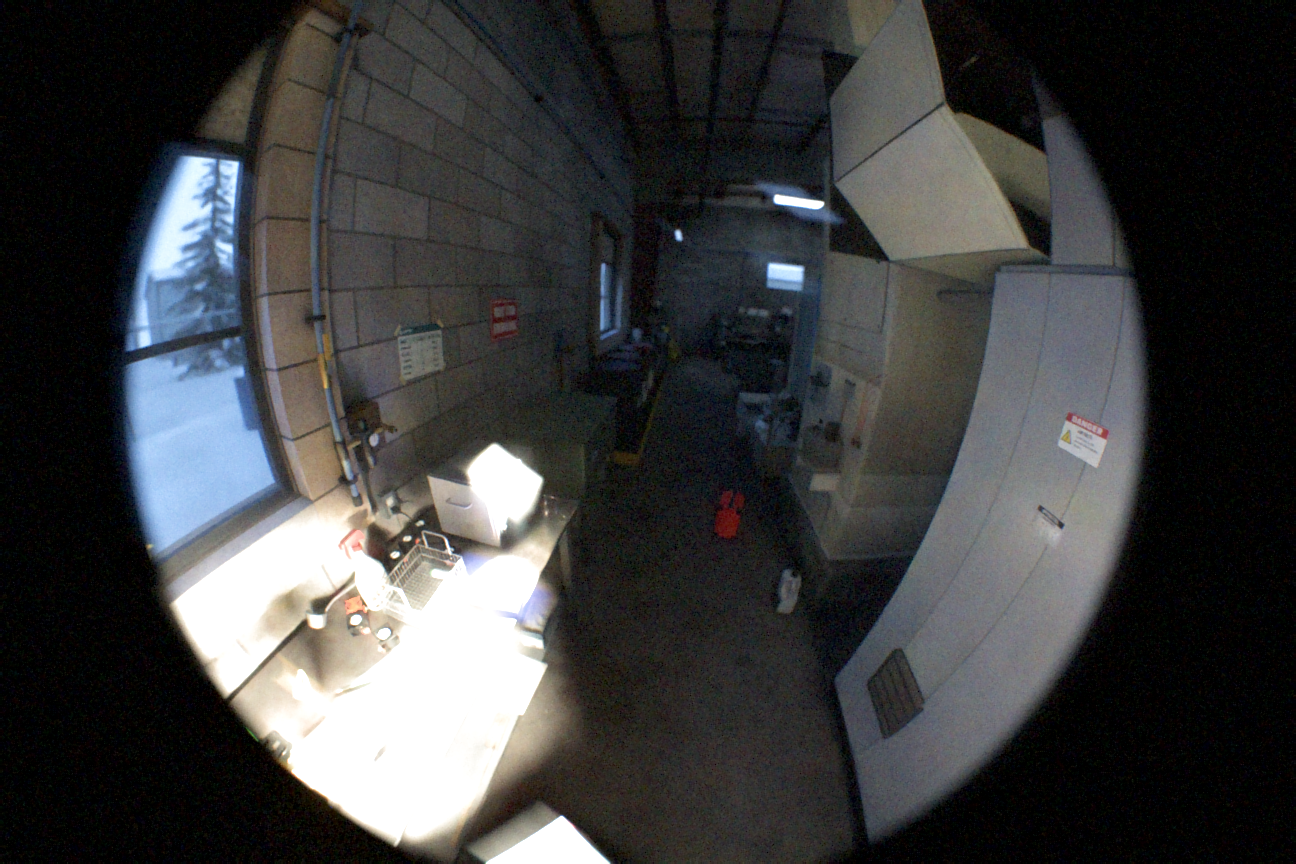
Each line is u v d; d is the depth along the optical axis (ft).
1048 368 1.425
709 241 30.495
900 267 3.795
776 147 16.947
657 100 13.308
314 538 2.239
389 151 2.887
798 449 6.298
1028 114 1.795
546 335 8.702
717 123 15.301
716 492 10.075
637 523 8.558
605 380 11.042
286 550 1.892
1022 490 1.586
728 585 6.431
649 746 3.207
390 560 3.025
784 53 8.556
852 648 4.463
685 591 6.309
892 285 3.987
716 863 1.460
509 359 6.869
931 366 4.064
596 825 2.023
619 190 15.135
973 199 1.706
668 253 31.444
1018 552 1.471
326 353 2.256
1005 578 1.522
